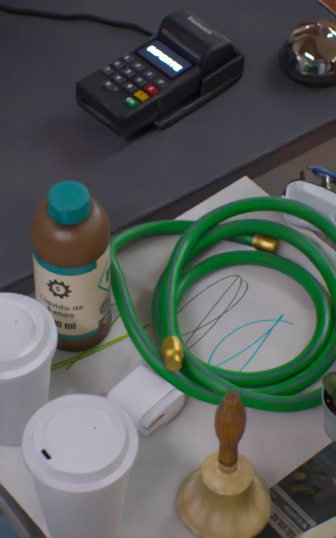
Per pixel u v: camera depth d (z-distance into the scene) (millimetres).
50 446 1107
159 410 1250
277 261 1386
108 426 1120
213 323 1352
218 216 1393
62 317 1285
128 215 1442
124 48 1610
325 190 1417
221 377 1294
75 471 1088
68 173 1479
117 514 1164
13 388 1178
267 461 1251
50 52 1604
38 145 1506
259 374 1295
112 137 1515
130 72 1509
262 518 1204
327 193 1417
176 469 1245
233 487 1169
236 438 1125
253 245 1403
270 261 1387
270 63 1597
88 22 1639
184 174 1481
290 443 1264
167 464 1248
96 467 1091
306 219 1399
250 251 1393
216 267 1385
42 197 1456
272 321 1355
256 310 1363
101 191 1463
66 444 1109
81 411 1129
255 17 1649
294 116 1541
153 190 1465
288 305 1368
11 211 1443
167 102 1508
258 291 1379
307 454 1257
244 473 1176
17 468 1243
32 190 1463
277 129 1527
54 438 1112
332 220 1418
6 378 1158
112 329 1345
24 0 1663
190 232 1379
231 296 1374
